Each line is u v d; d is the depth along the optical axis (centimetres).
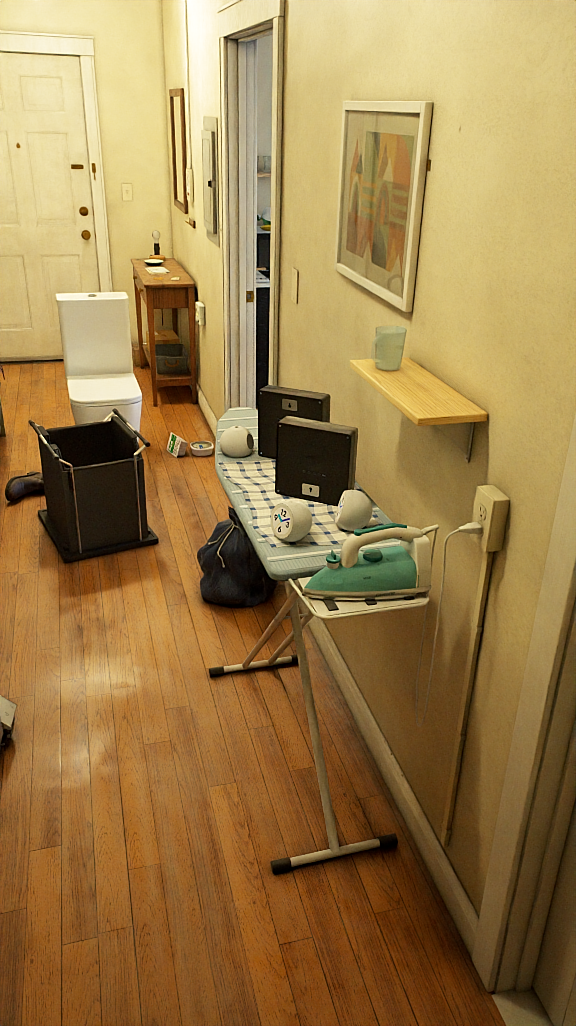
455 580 183.3
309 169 261.2
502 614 163.5
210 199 423.0
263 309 509.8
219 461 229.5
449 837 201.1
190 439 484.9
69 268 596.7
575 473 131.3
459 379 172.2
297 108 267.8
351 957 190.6
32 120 550.1
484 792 179.5
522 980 182.3
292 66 268.9
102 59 544.9
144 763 244.2
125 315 432.3
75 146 563.1
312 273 268.4
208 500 409.5
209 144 411.4
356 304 229.9
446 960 190.6
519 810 160.6
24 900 202.2
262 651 295.9
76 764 243.3
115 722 260.1
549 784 156.5
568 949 167.8
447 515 184.2
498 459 159.2
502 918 173.2
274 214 299.7
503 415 155.7
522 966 180.1
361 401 233.2
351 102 213.6
